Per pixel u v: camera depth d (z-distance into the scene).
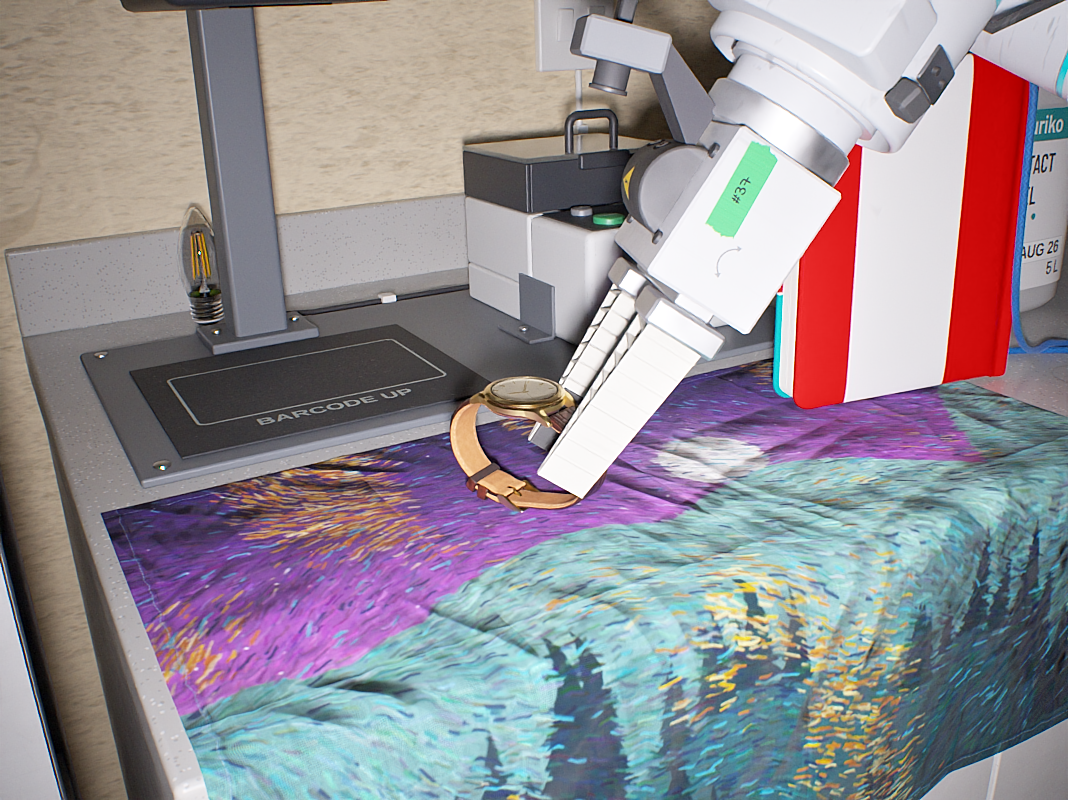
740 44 0.436
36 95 0.789
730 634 0.432
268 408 0.634
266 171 0.729
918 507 0.500
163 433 0.605
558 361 0.710
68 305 0.831
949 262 0.623
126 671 0.425
